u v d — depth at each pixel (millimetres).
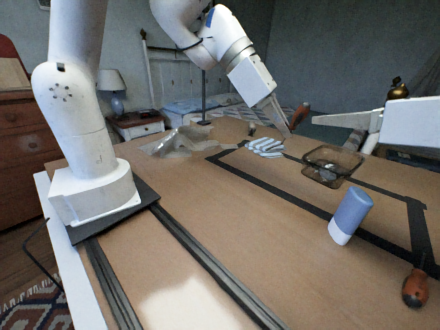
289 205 441
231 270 297
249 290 254
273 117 392
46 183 484
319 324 239
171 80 2089
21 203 1138
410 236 372
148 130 1689
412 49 2109
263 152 679
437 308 261
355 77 2555
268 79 376
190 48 348
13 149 1020
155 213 381
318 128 1513
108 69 1543
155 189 475
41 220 1300
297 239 355
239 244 340
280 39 3052
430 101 196
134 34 1638
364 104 2593
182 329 229
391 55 2241
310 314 248
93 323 233
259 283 281
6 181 1048
